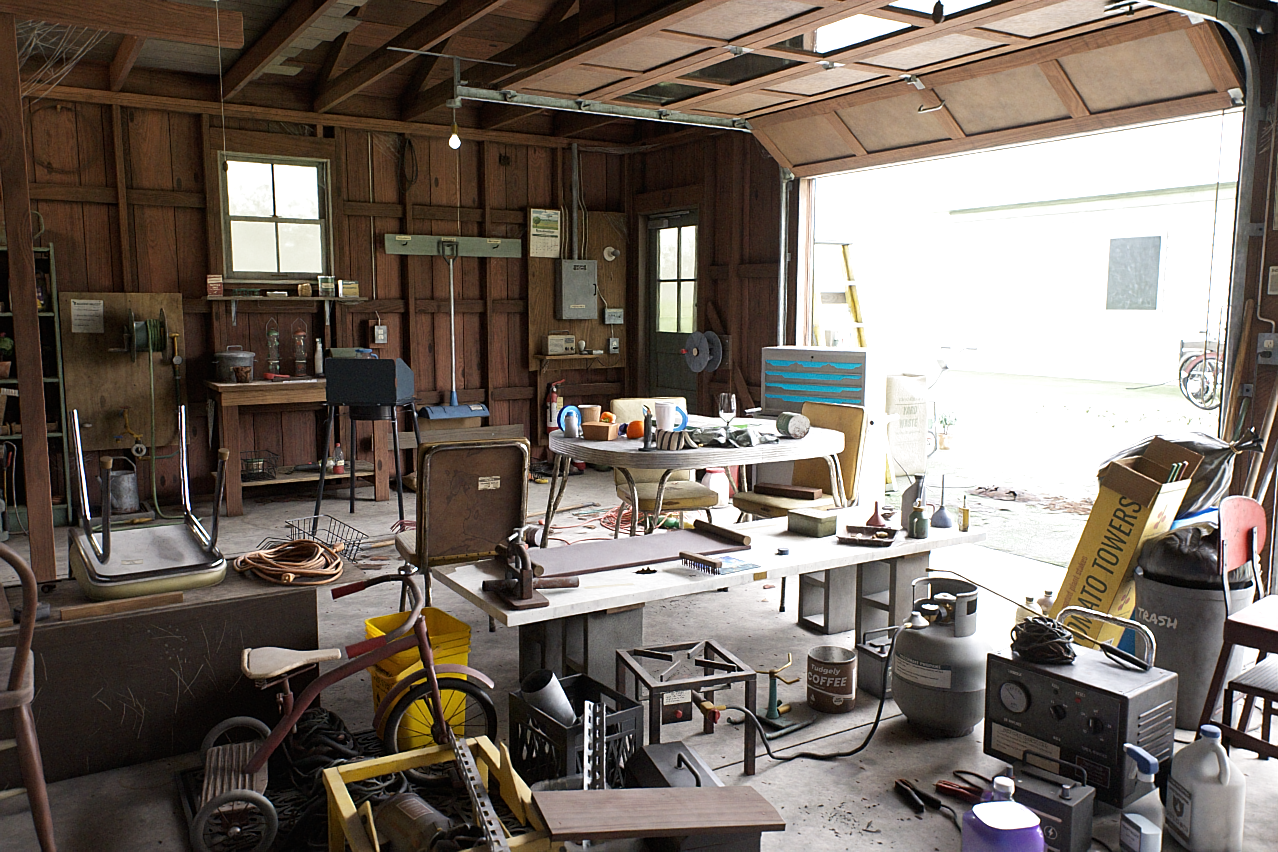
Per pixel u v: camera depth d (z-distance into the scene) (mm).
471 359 7684
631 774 2593
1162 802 2653
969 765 2922
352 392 5763
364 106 7049
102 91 6158
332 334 7117
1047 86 4560
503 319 7791
